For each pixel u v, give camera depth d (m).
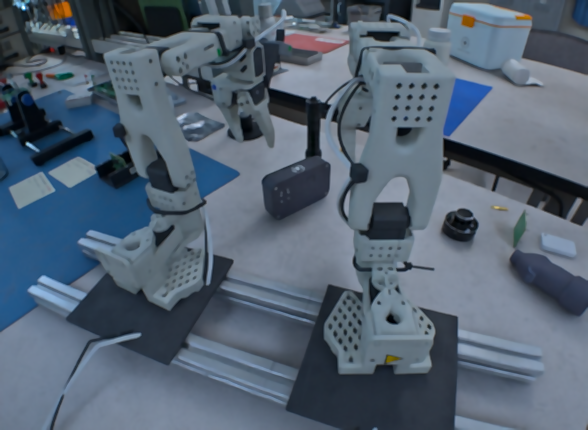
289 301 0.383
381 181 0.262
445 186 0.597
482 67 1.100
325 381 0.307
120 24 1.507
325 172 0.544
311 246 0.493
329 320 0.339
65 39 1.367
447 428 0.270
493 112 0.838
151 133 0.319
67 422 0.309
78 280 0.453
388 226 0.292
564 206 0.682
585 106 0.887
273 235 0.513
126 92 0.299
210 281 0.400
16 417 0.307
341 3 3.406
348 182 0.268
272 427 0.311
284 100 0.985
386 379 0.307
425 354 0.264
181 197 0.365
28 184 0.639
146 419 0.316
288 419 0.316
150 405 0.326
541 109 0.859
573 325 0.375
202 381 0.347
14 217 0.561
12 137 0.820
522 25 1.013
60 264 0.473
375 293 0.307
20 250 0.497
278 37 0.456
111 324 0.357
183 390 0.339
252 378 0.317
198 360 0.332
